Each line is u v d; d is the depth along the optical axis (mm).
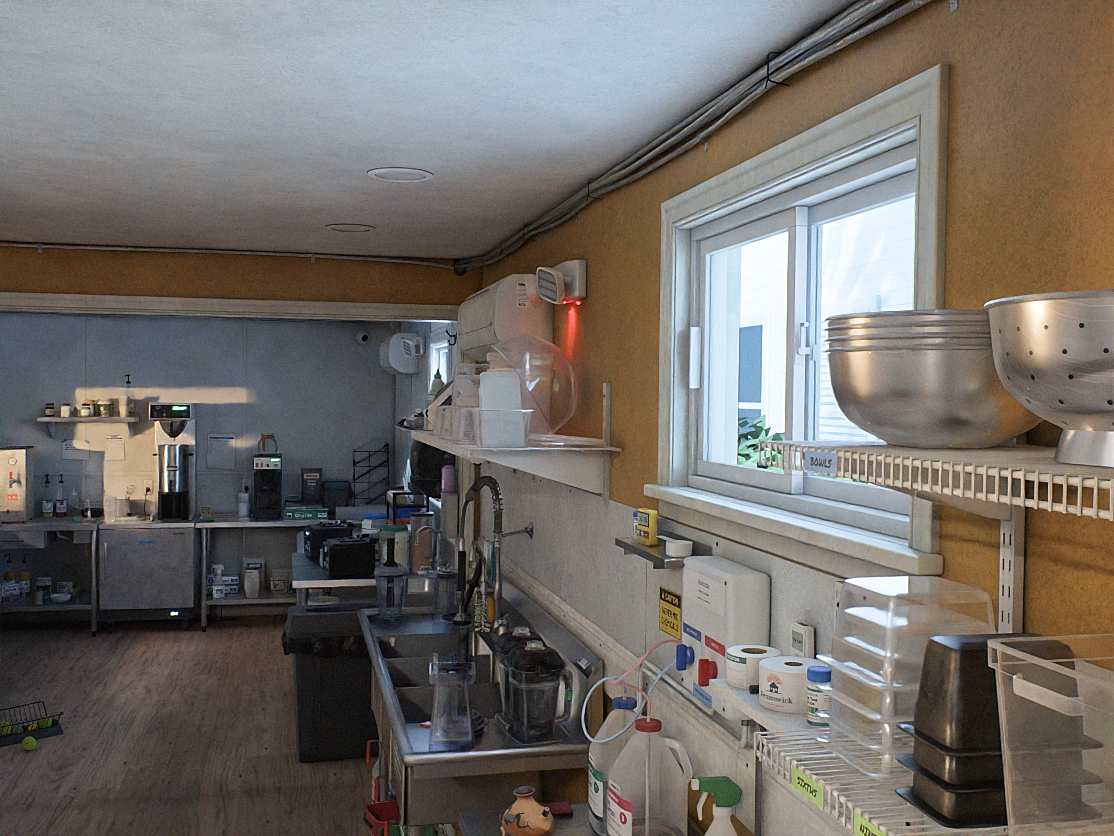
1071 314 863
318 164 2976
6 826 4611
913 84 1550
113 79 2182
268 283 4864
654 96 2260
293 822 4680
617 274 2994
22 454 8081
